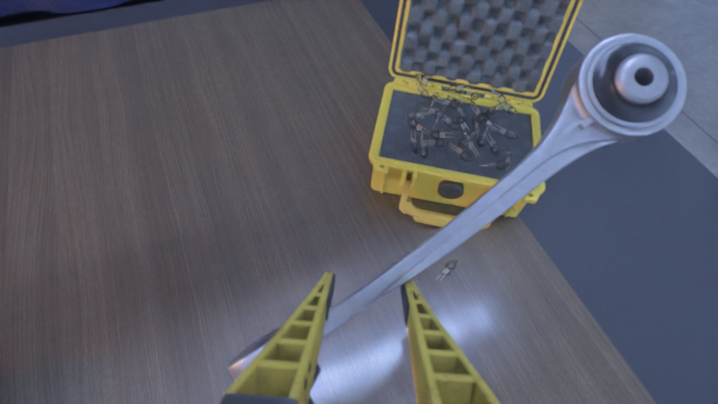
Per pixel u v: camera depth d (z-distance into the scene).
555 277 0.469
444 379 0.121
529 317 0.440
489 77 0.522
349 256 0.466
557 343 0.427
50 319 0.405
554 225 0.511
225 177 0.515
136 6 0.704
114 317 0.411
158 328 0.408
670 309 0.459
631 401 0.400
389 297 0.442
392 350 0.411
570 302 0.453
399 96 0.525
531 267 0.474
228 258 0.455
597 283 0.471
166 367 0.388
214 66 0.629
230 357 0.397
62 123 0.546
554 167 0.196
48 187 0.489
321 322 0.159
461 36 0.501
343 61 0.656
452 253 0.477
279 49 0.662
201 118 0.567
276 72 0.631
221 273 0.444
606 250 0.496
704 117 1.797
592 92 0.189
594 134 0.193
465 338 0.423
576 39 2.060
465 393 0.121
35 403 0.364
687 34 2.158
